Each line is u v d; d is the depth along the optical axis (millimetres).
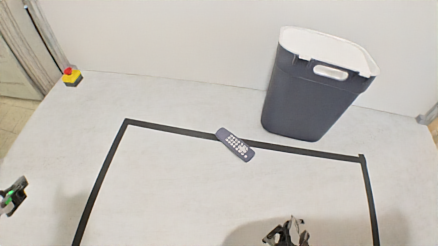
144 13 634
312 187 603
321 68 449
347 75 417
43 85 1532
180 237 501
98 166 607
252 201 573
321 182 613
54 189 541
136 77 870
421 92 686
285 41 496
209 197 575
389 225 517
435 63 564
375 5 484
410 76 643
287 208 562
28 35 1205
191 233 510
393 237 491
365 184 608
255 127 735
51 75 1554
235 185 601
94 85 832
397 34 533
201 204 561
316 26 588
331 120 556
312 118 570
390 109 805
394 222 521
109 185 573
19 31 1113
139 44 744
